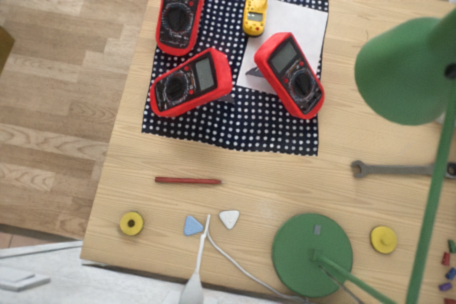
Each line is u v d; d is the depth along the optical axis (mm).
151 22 806
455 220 716
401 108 391
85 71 1735
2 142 1628
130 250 677
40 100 1687
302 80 704
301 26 817
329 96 775
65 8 1821
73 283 512
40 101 1686
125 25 1808
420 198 725
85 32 1790
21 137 1637
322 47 805
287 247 669
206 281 668
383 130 760
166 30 740
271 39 672
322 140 749
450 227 712
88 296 456
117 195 703
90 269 649
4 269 469
